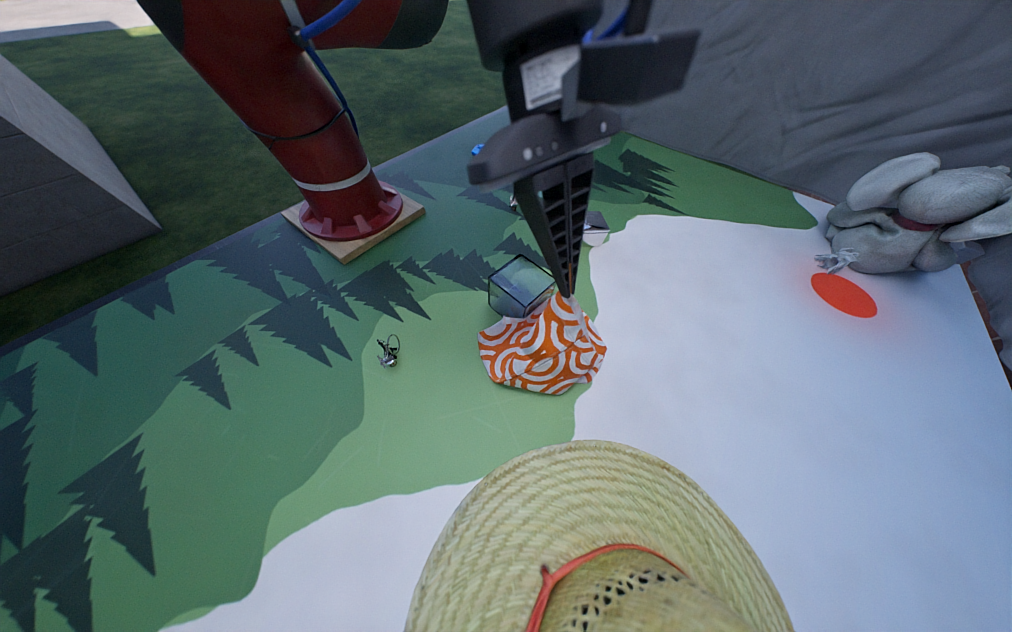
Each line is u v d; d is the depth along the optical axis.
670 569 0.197
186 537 0.253
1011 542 0.282
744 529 0.278
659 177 0.678
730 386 0.368
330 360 0.360
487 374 0.360
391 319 0.401
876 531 0.282
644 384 0.363
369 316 0.402
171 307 0.394
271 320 0.390
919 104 0.498
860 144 0.574
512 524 0.252
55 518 0.255
